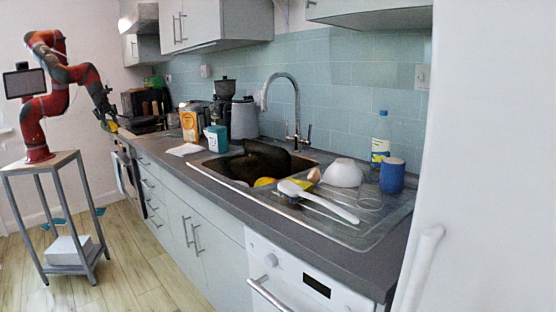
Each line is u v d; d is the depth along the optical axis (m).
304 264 0.645
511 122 0.243
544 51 0.200
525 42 0.211
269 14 1.290
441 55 0.283
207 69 1.861
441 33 0.276
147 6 1.568
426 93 0.867
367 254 0.552
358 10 0.659
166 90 2.474
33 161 1.359
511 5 0.210
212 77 1.881
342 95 1.134
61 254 1.543
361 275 0.493
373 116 1.050
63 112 1.429
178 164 1.151
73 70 1.077
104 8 2.306
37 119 1.307
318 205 0.781
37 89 1.332
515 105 0.236
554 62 0.195
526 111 0.229
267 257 0.720
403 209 0.720
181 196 1.234
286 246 0.639
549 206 0.226
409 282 0.323
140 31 1.943
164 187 1.416
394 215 0.693
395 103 0.965
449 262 0.332
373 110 1.043
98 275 1.715
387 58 0.940
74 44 2.218
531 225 0.244
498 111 0.251
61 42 1.235
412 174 0.967
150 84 2.441
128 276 1.733
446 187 0.318
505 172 0.259
